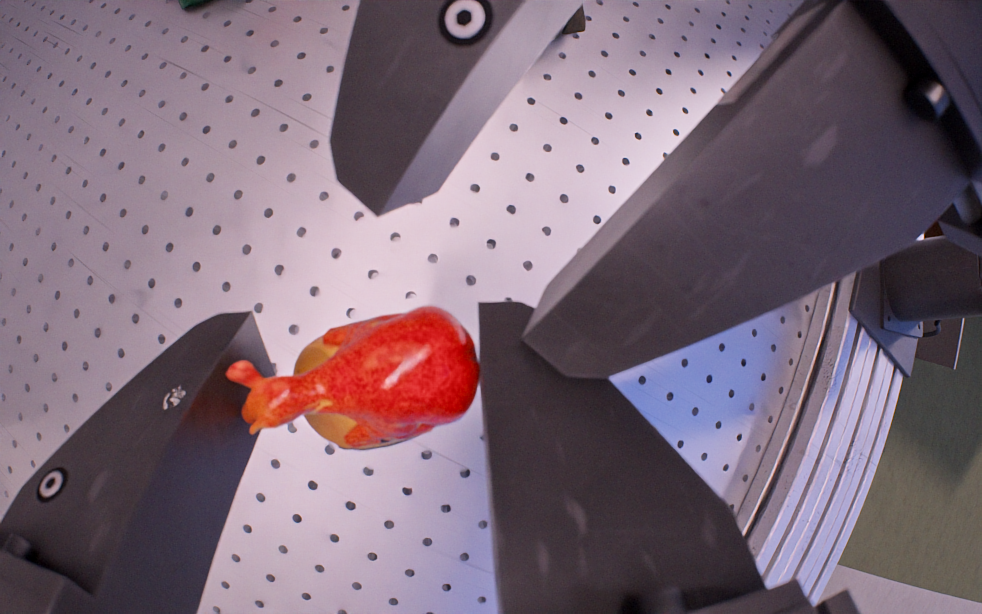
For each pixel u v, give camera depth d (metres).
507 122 0.249
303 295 0.217
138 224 0.195
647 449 0.060
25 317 0.168
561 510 0.051
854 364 0.255
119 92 0.192
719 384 0.270
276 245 0.215
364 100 0.056
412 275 0.231
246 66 0.214
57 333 0.176
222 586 0.192
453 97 0.053
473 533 0.229
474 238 0.240
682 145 0.064
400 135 0.057
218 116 0.210
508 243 0.244
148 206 0.197
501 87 0.067
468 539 0.228
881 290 0.259
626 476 0.056
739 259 0.052
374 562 0.215
